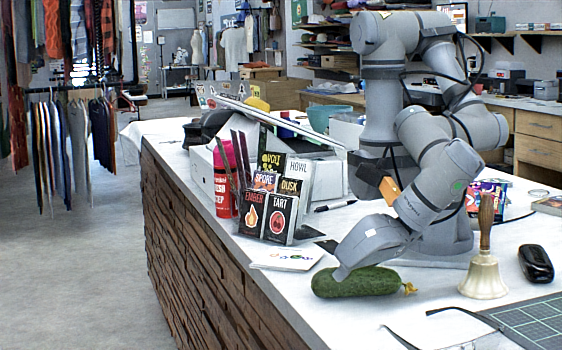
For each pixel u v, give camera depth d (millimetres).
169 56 14790
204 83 3102
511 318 903
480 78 4524
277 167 1364
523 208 1481
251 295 1316
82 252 4089
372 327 908
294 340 1061
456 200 1157
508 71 4078
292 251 1226
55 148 4454
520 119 3702
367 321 929
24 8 4012
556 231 1298
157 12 14444
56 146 4386
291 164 1335
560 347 803
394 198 974
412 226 945
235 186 1415
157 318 3085
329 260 1192
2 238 4408
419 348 838
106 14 4160
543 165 3568
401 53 1080
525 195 1598
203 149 1836
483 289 987
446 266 1124
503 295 987
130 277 3638
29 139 9213
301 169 1316
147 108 12767
